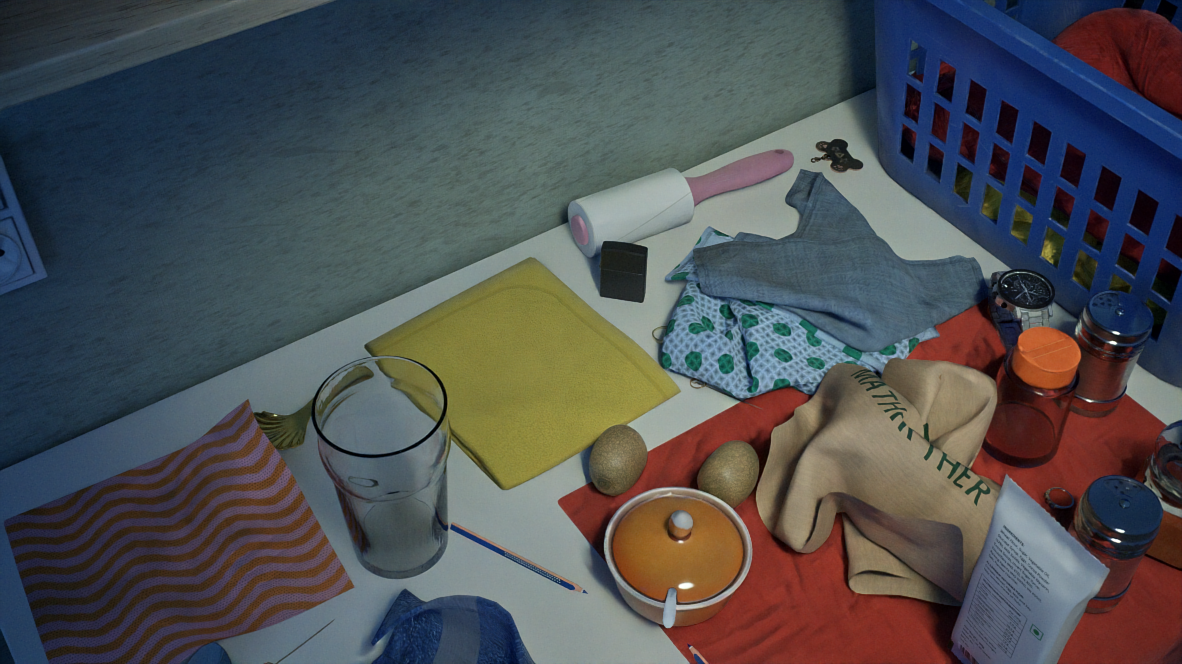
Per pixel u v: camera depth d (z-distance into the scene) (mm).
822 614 901
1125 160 964
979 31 1004
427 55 991
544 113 1100
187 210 950
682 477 984
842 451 910
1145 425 1023
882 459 899
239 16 533
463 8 984
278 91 933
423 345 1071
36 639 884
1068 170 1078
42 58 499
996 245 1147
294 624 894
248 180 965
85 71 509
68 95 842
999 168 1124
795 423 975
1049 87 993
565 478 984
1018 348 942
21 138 841
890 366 989
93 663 871
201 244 976
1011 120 1110
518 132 1096
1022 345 944
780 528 925
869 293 1073
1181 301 988
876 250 1115
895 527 881
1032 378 938
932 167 1243
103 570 922
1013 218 1111
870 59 1321
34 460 992
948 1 1019
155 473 983
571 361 1053
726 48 1184
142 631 888
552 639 887
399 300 1117
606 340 1070
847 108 1315
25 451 999
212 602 904
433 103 1023
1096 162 991
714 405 1036
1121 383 1003
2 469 997
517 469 980
